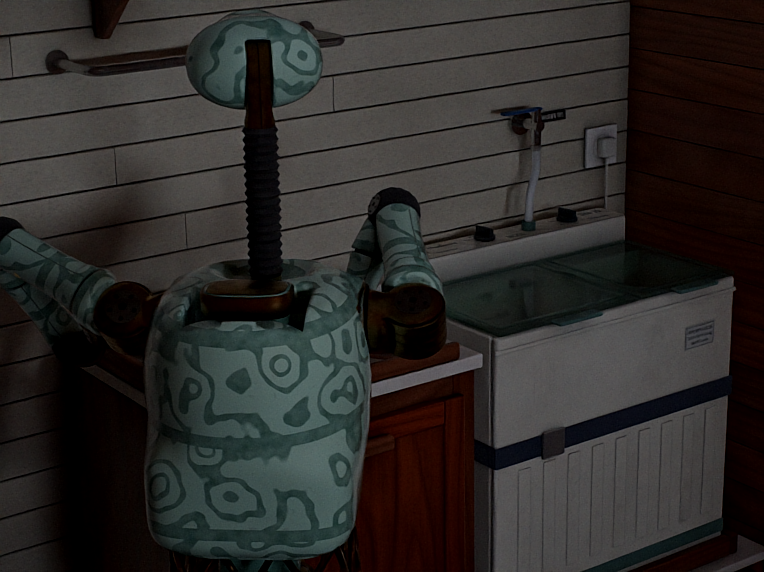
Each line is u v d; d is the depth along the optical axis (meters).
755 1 3.094
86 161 2.721
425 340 2.047
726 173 3.240
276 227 2.024
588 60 3.336
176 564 1.955
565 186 3.382
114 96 2.723
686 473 3.163
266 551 1.902
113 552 2.766
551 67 3.281
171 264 2.866
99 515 2.785
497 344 2.790
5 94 2.608
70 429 2.817
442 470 2.711
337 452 1.894
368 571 2.667
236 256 2.942
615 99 3.409
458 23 3.116
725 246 3.280
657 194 3.410
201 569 1.935
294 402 1.850
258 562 1.985
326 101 2.978
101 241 2.773
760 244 3.203
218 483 1.872
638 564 3.146
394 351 2.073
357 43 2.988
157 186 2.812
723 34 3.175
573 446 2.960
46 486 2.824
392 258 2.130
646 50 3.356
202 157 2.851
